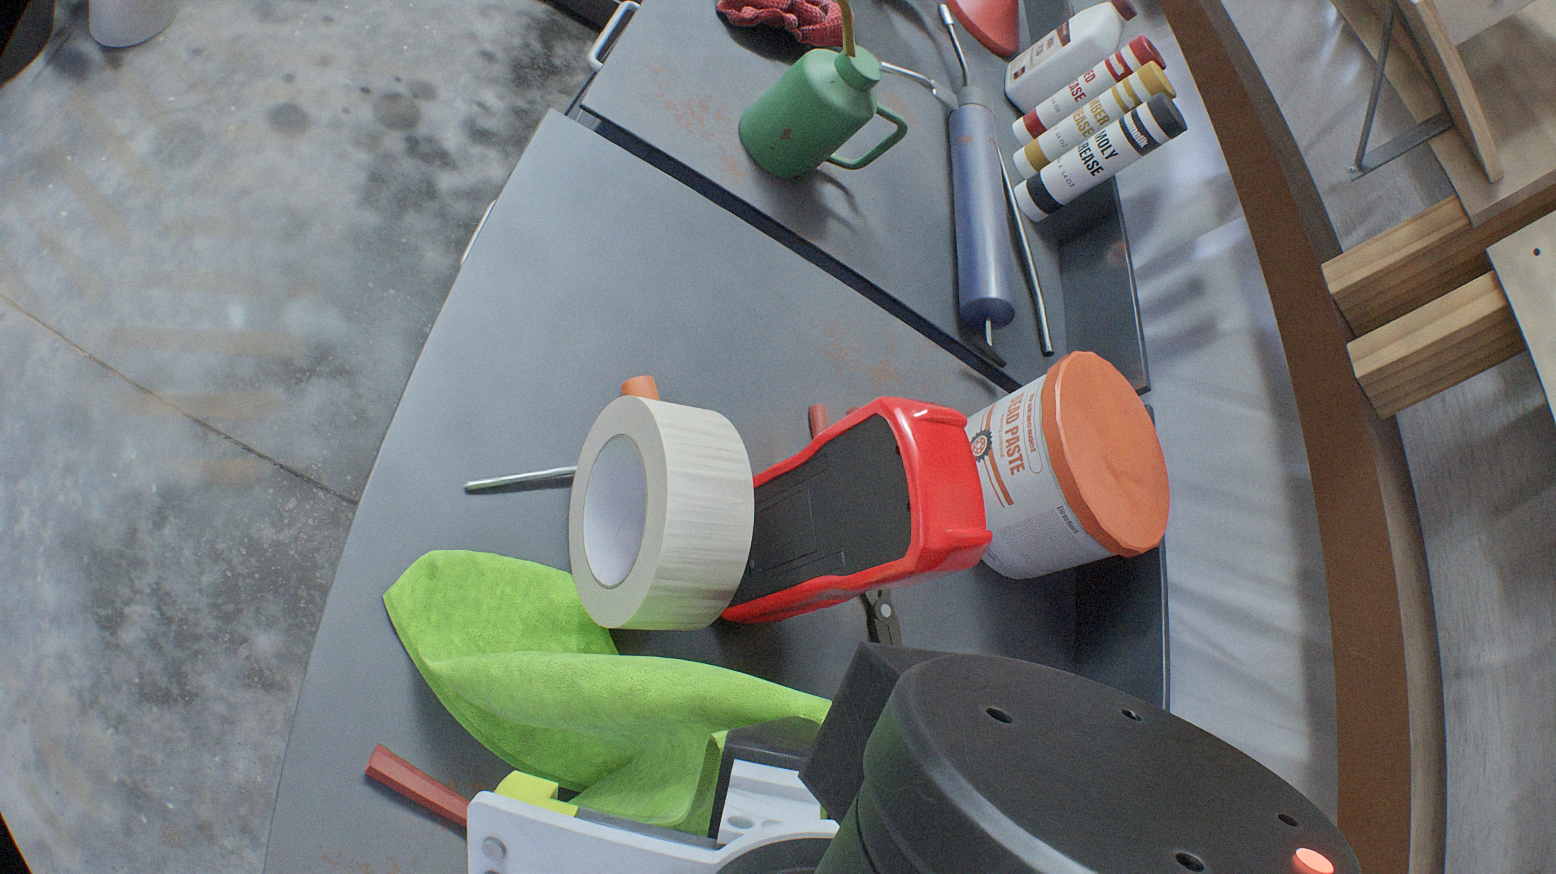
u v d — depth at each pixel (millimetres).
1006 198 927
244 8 1254
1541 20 440
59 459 831
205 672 919
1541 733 449
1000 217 812
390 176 1411
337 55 1395
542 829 158
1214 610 845
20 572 726
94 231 949
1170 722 90
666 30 680
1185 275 1095
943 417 404
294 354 1187
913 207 815
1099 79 946
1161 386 1057
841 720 93
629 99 619
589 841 158
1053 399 607
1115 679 674
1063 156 923
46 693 700
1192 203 1136
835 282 694
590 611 426
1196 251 1097
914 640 605
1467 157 523
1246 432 916
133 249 1005
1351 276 637
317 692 338
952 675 81
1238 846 58
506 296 491
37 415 813
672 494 375
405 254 1387
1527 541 537
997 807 55
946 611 638
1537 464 551
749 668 509
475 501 434
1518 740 472
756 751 192
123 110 1019
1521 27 466
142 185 1036
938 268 801
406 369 1323
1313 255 685
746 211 704
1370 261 621
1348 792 458
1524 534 543
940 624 629
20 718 646
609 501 459
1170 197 1178
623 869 158
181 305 1057
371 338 1294
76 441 862
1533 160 452
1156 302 1122
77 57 937
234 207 1167
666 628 414
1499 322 495
